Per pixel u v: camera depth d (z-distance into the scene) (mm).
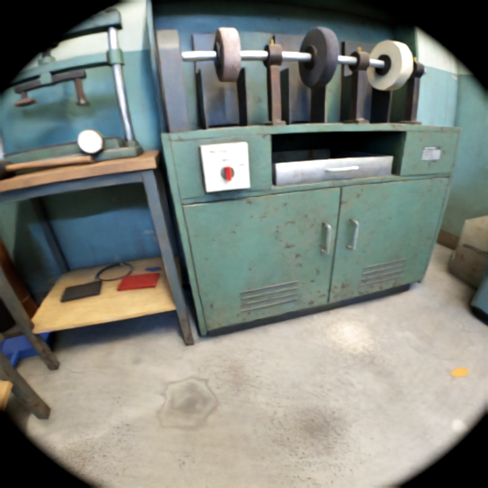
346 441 622
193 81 879
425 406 680
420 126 778
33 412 664
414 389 738
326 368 851
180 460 602
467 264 1207
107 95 907
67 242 1123
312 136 1170
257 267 871
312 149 1199
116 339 1030
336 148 1166
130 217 1150
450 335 922
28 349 919
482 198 1299
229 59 654
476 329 929
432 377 767
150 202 701
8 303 718
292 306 1000
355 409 705
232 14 797
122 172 641
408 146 802
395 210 912
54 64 611
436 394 709
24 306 1078
